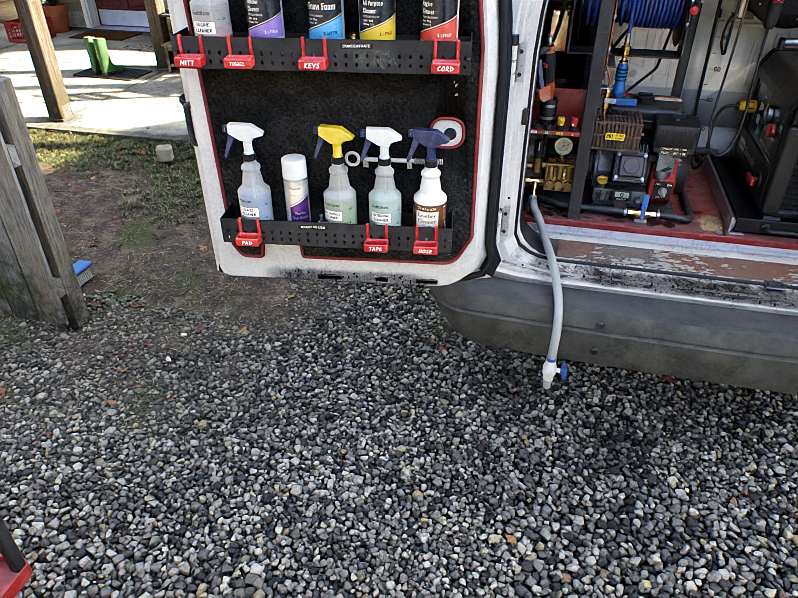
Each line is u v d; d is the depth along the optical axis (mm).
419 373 2780
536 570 2006
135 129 5365
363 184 1804
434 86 1634
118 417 2566
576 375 2777
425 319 3117
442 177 1768
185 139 5164
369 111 1686
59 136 5316
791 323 1896
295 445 2430
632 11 1974
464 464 2358
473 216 1820
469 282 2087
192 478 2302
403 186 1795
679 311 1948
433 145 1655
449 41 1470
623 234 2204
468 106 1653
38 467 2356
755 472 2320
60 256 2863
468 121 1675
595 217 2252
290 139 1751
